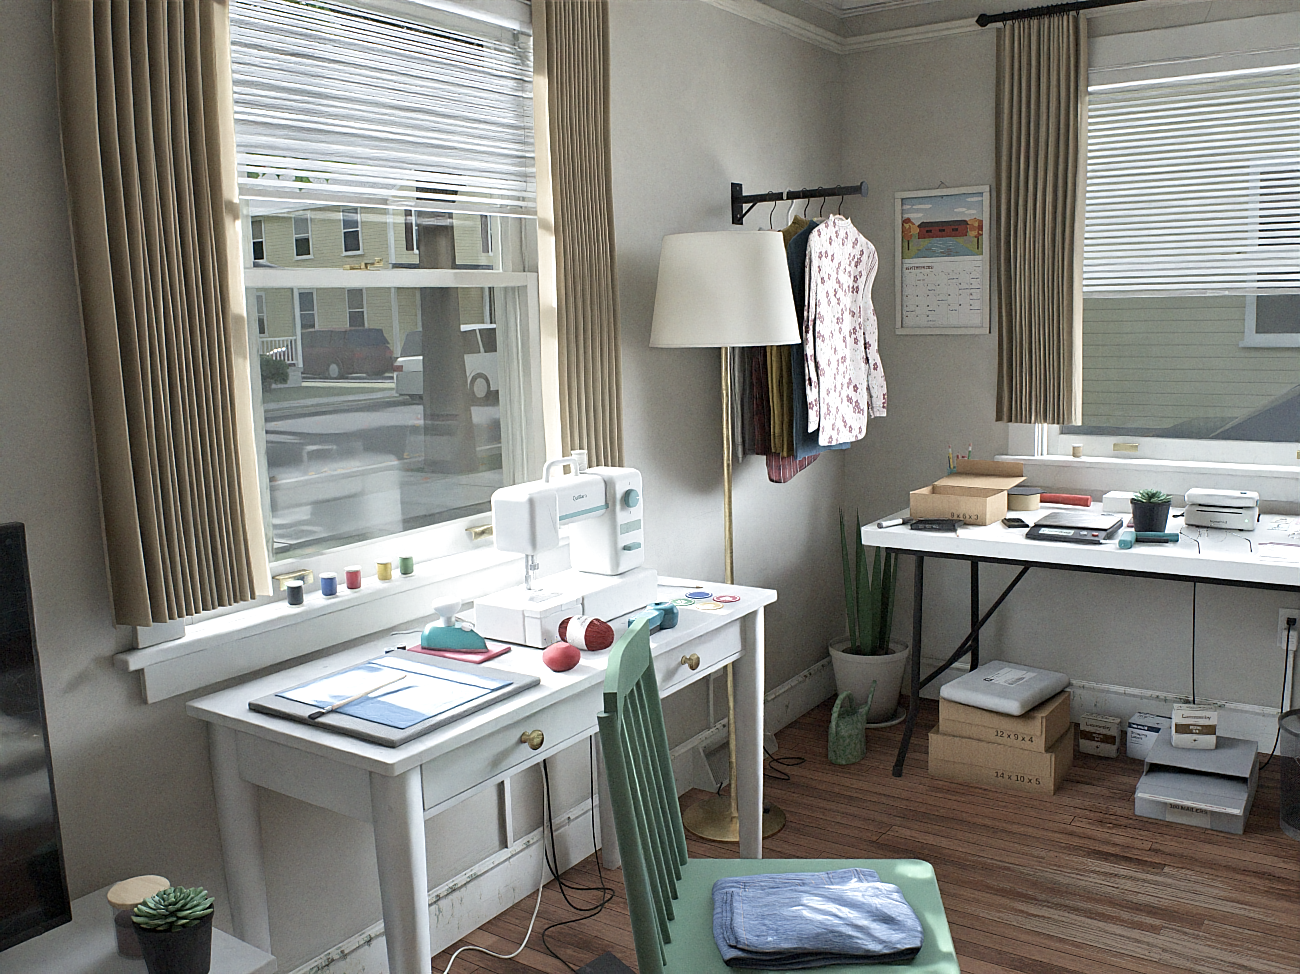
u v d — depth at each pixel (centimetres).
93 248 168.6
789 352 316.6
